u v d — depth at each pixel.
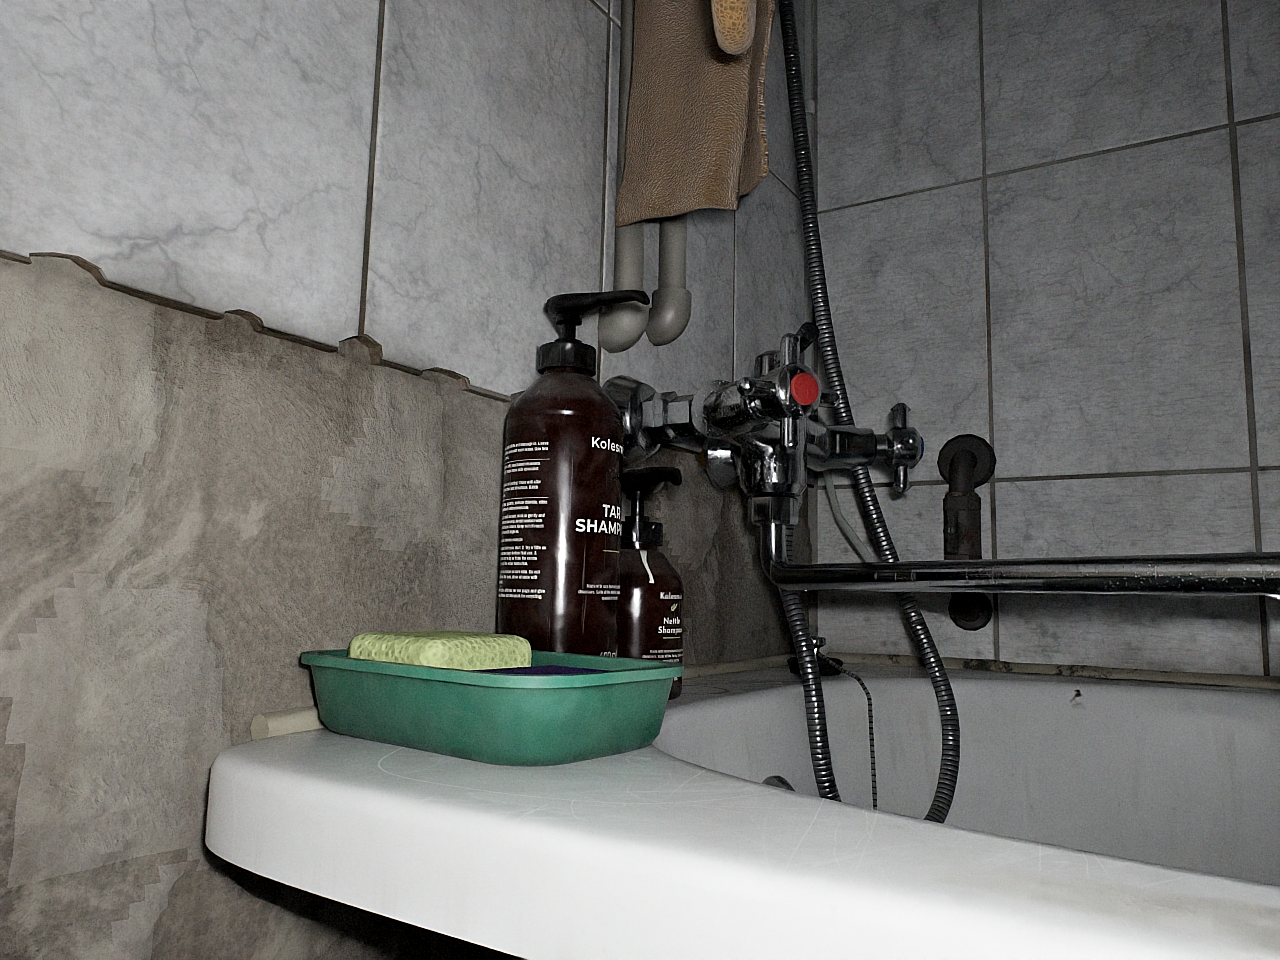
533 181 0.581
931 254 0.926
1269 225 0.772
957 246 0.912
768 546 0.632
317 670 0.393
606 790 0.296
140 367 0.368
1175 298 0.803
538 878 0.243
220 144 0.396
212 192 0.391
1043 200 0.873
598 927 0.231
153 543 0.370
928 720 0.721
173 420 0.380
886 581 0.542
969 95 0.925
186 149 0.382
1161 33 0.836
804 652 0.644
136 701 0.359
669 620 0.547
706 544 0.761
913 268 0.934
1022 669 0.826
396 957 0.468
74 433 0.343
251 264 0.406
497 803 0.275
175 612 0.374
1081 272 0.847
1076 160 0.862
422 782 0.302
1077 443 0.831
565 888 0.238
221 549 0.396
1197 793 0.674
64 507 0.343
